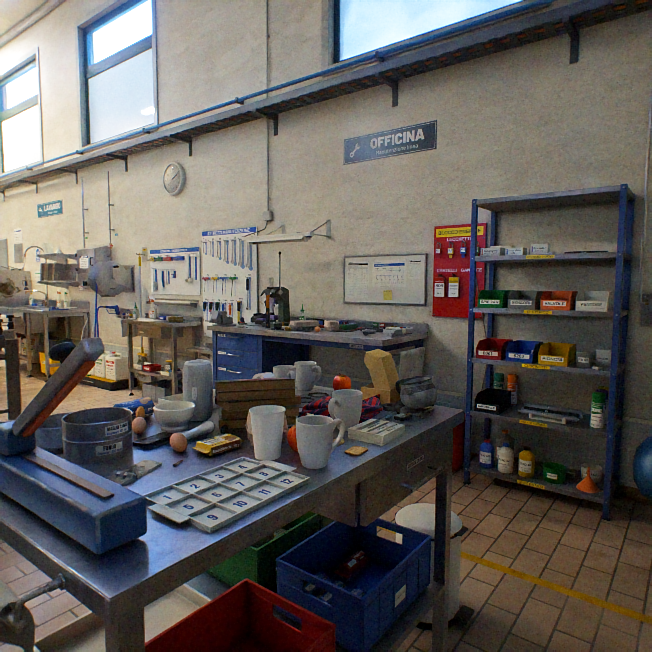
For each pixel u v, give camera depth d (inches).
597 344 115.52
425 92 137.38
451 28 131.15
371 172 149.57
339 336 129.40
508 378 125.24
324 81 146.01
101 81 242.96
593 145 113.38
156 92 210.63
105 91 241.36
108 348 248.79
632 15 107.28
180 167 202.62
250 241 159.63
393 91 143.08
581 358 105.34
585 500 112.64
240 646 51.38
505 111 124.71
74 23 247.76
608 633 69.75
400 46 137.41
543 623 71.76
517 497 114.09
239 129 182.60
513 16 121.68
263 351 149.81
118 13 229.03
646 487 98.13
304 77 158.48
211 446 44.97
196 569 29.22
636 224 109.31
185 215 205.04
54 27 261.51
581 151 114.95
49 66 267.59
